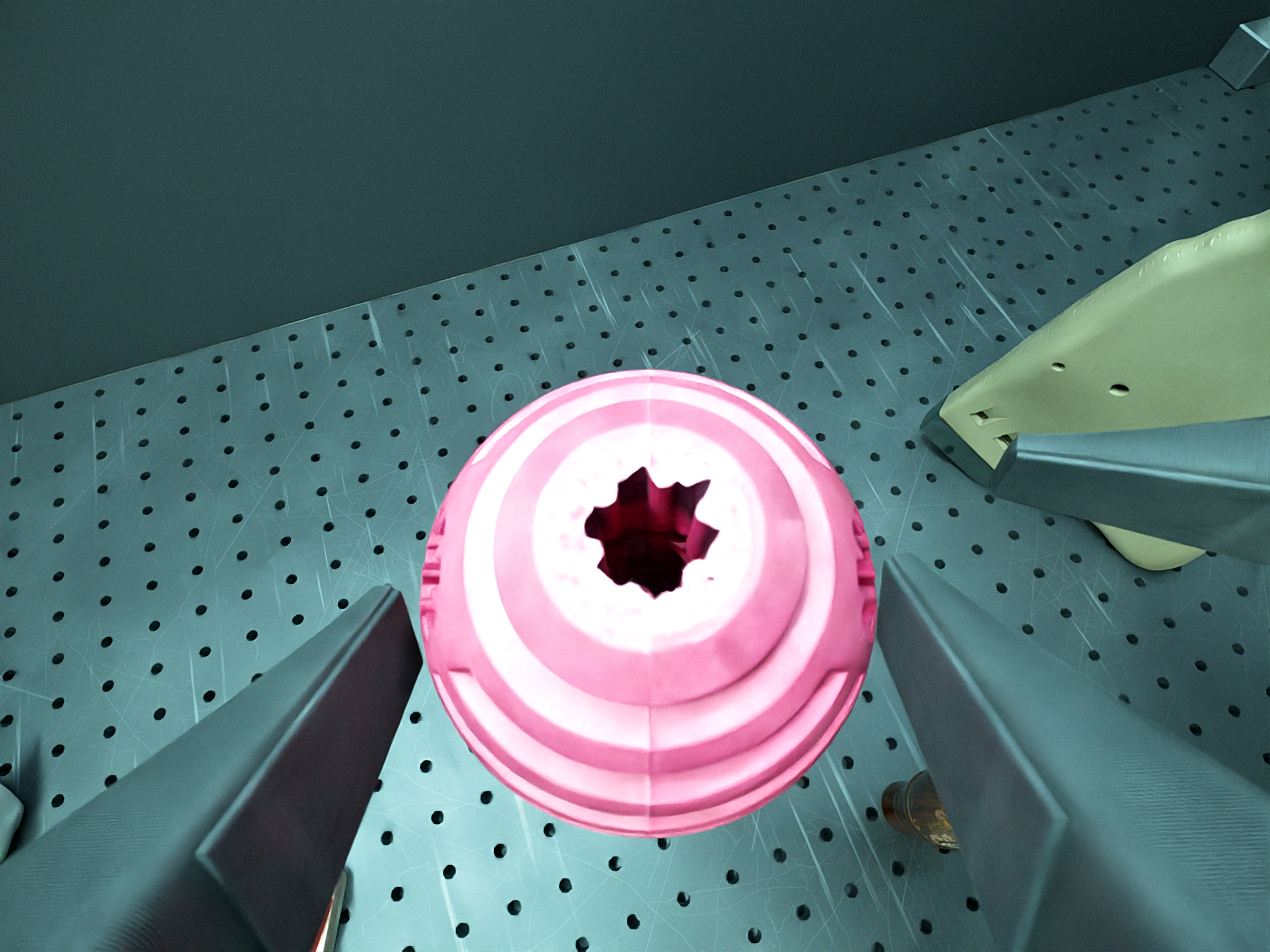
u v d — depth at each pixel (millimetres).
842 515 89
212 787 66
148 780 67
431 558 108
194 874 60
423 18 329
